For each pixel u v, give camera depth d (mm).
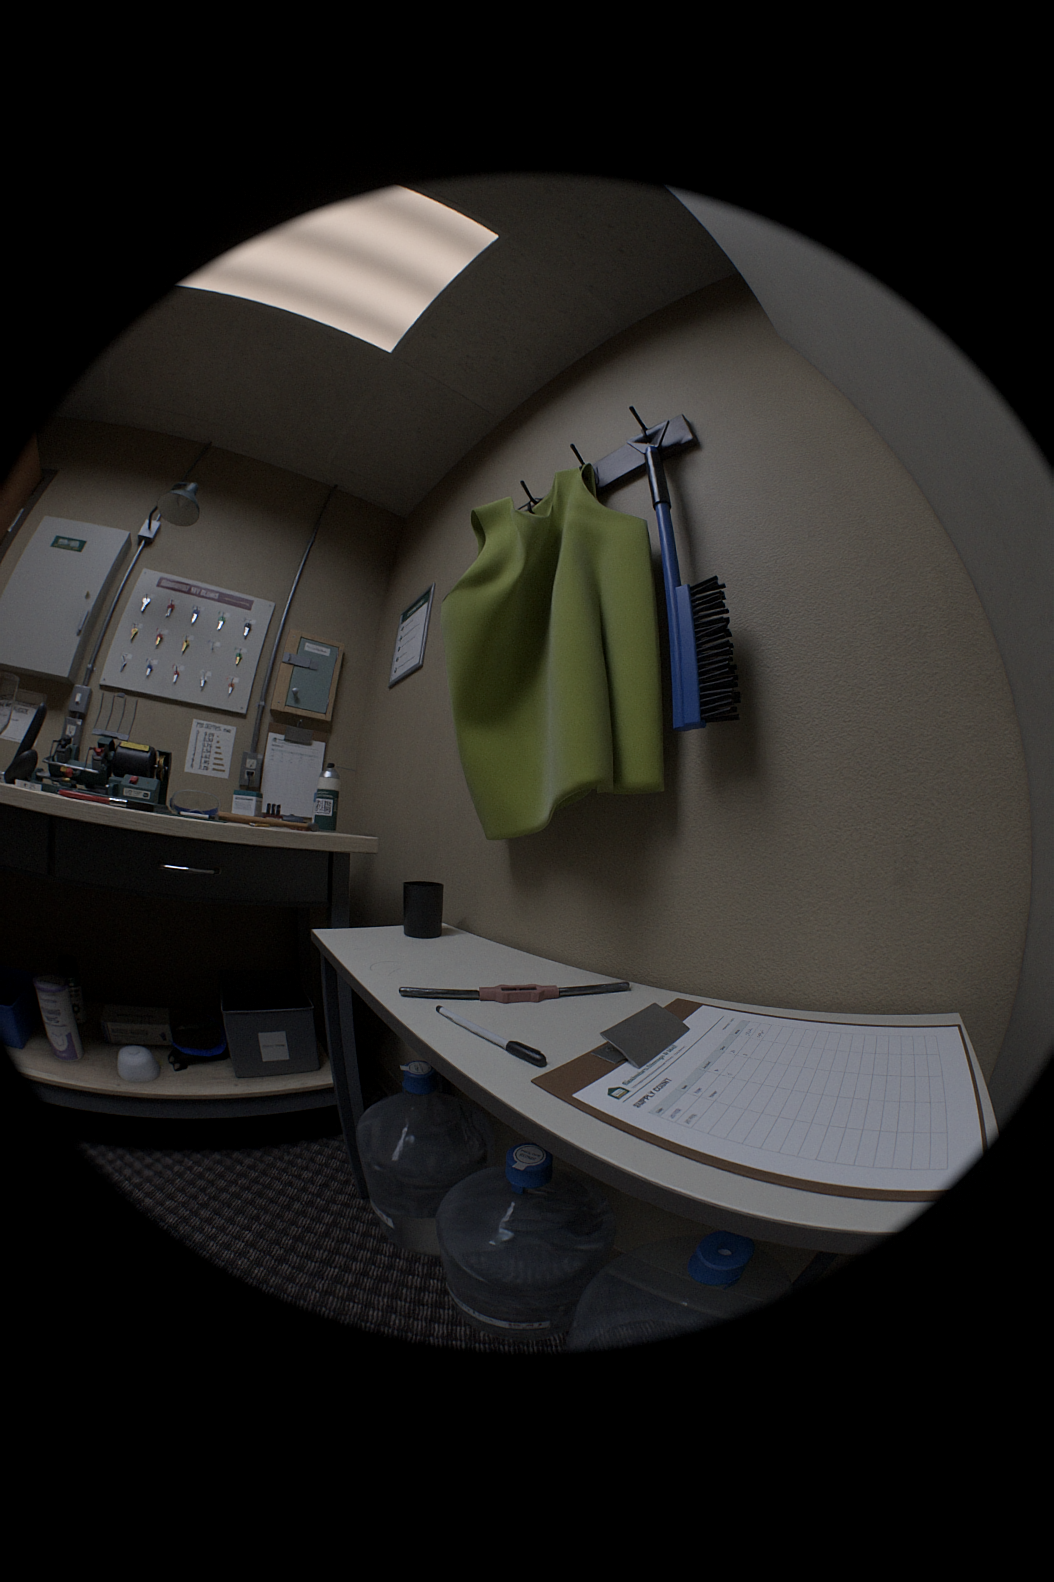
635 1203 333
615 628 511
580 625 497
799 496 369
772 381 375
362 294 500
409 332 687
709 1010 332
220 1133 477
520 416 1003
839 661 338
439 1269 274
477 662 581
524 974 487
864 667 315
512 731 609
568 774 441
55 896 529
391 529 1579
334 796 995
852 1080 151
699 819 444
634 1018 300
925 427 141
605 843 540
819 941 310
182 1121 443
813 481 351
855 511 312
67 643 575
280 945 1076
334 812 991
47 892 508
